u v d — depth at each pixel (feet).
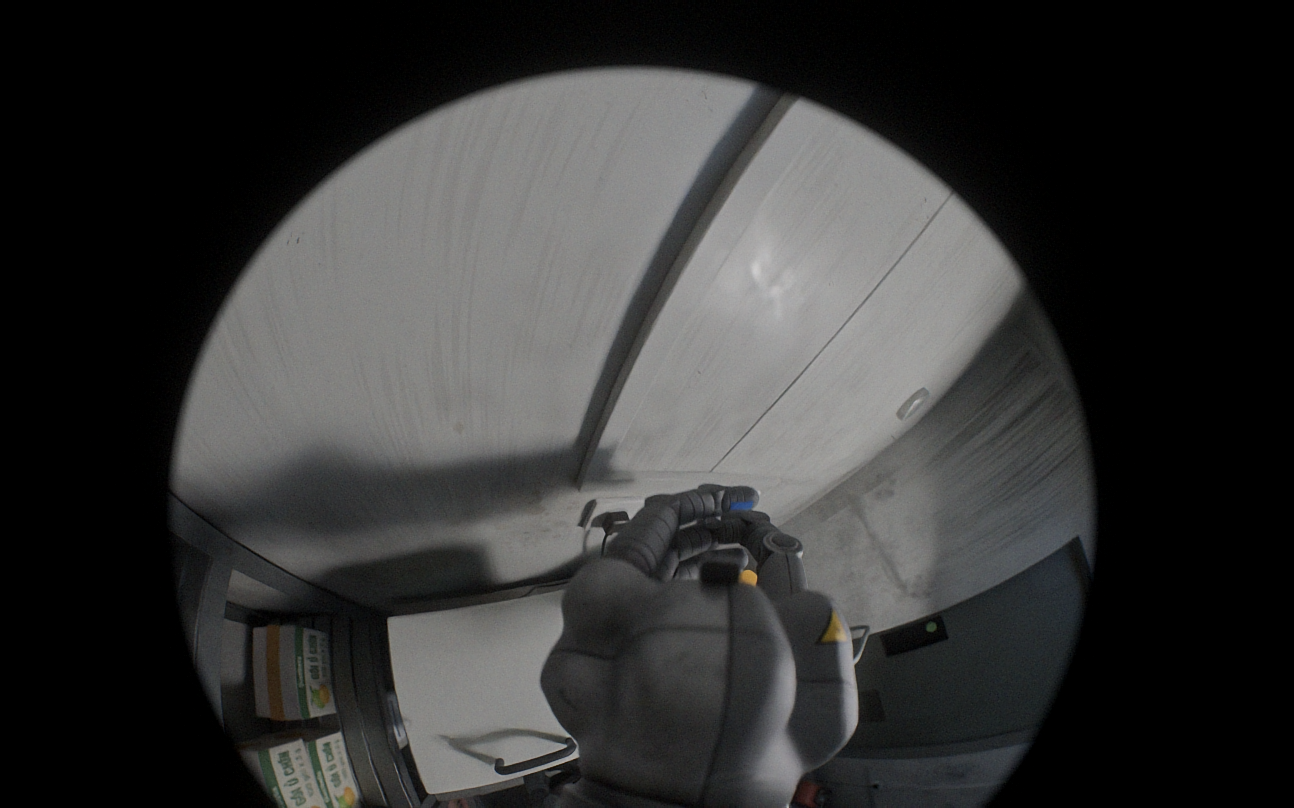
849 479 3.141
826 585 3.597
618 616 0.284
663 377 0.637
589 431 0.741
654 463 1.033
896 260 0.256
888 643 2.728
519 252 0.247
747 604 0.223
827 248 0.286
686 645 0.188
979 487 1.309
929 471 1.967
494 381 0.470
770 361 0.668
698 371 0.648
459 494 0.750
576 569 2.075
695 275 0.336
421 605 1.313
